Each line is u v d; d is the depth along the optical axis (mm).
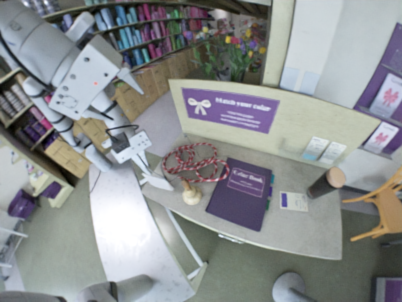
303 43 256
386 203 531
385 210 501
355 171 873
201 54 4315
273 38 296
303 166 520
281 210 416
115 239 497
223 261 913
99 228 530
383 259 443
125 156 379
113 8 1699
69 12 947
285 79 356
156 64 2712
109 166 786
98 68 130
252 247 962
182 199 493
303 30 231
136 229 535
